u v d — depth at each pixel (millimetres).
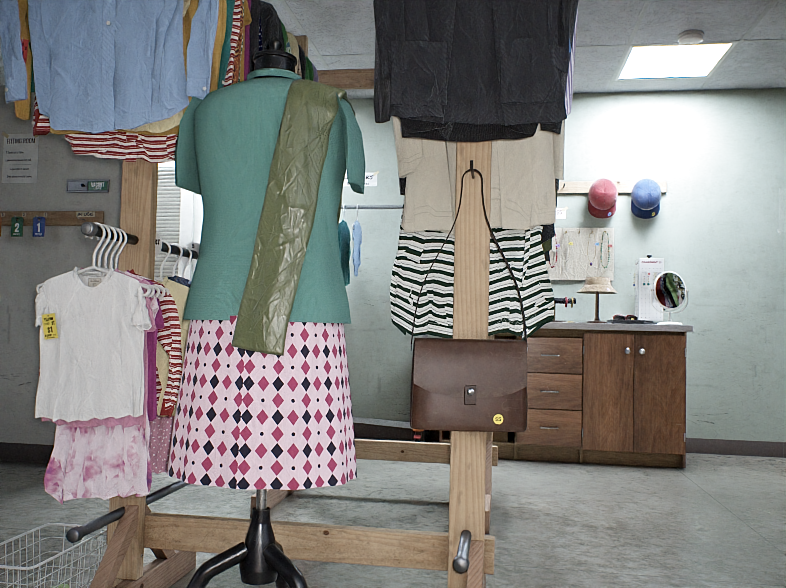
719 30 3915
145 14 1789
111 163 3936
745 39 4027
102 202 3934
